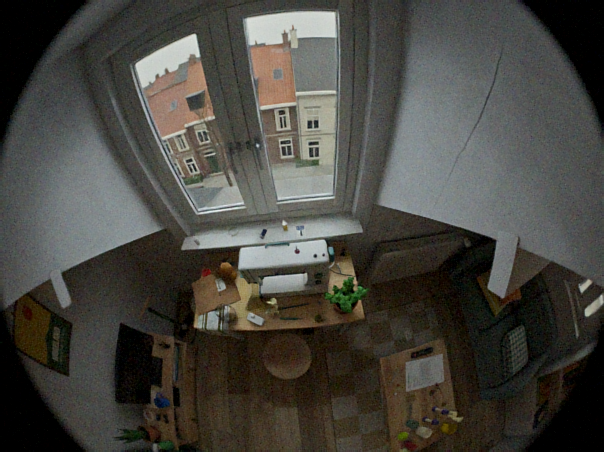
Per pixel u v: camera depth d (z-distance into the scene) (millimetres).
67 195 300
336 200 1039
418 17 249
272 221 1099
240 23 359
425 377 832
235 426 934
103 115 402
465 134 306
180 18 274
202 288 1003
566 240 89
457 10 121
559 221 105
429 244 1271
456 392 913
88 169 396
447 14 156
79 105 254
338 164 861
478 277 1132
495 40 96
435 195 476
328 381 1210
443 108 350
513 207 213
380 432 846
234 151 756
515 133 169
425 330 1372
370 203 990
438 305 1503
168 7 196
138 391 602
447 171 405
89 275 679
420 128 478
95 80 266
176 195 890
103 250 485
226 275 994
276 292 919
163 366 898
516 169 190
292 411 1055
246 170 838
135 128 556
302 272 824
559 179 94
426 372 852
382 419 928
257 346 1425
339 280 1018
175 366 1013
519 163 180
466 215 357
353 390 1138
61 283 241
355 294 785
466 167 332
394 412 720
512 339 696
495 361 726
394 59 442
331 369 1273
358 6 324
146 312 1181
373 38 398
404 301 1585
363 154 775
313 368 1293
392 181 745
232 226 1094
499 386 575
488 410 615
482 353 907
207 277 1030
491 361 756
